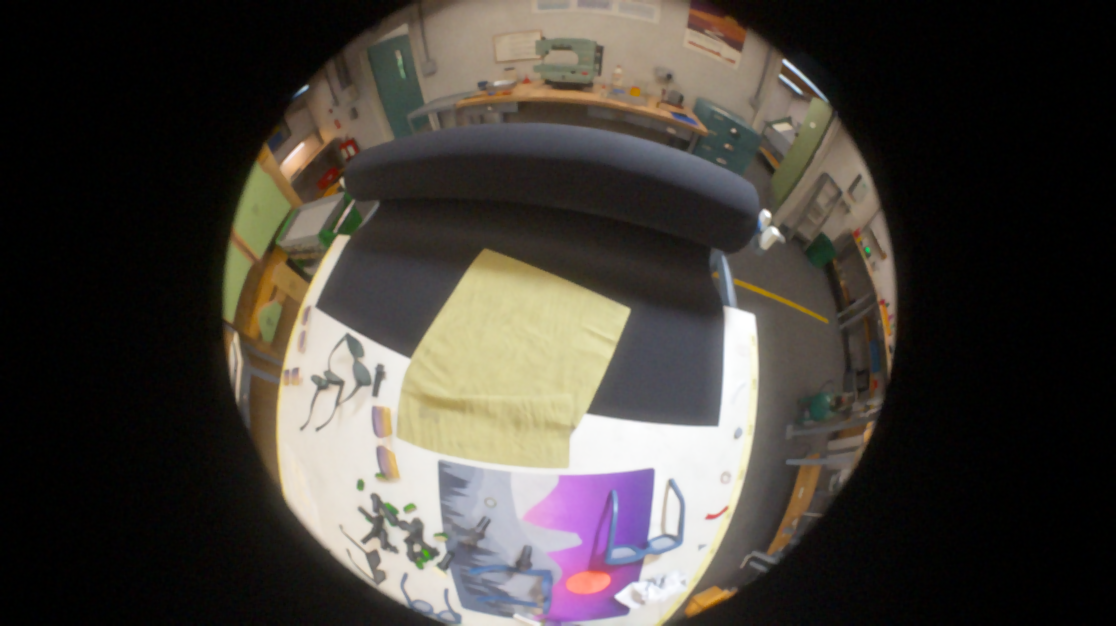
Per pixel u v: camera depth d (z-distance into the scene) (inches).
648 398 13.82
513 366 14.64
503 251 18.44
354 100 46.28
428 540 8.38
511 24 30.52
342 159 80.52
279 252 29.29
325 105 38.29
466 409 13.15
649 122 43.01
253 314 20.01
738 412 12.95
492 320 15.94
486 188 16.02
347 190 16.80
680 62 34.29
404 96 67.43
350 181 15.78
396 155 14.37
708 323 15.83
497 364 14.66
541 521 10.14
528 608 5.43
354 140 72.17
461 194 17.26
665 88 45.91
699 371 14.47
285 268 32.49
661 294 16.77
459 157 14.00
